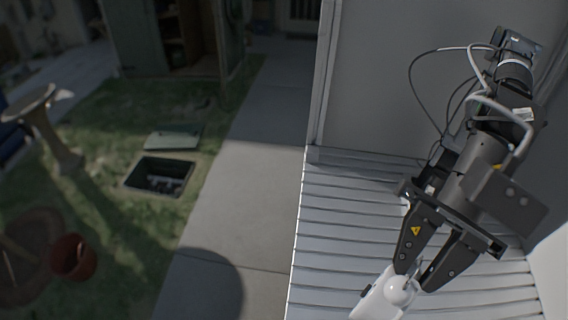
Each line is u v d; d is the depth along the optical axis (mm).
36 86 3025
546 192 398
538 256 388
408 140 642
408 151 672
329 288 434
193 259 1180
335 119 636
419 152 666
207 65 2823
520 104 167
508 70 197
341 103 596
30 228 1196
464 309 380
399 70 498
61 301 899
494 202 134
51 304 897
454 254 208
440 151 465
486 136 189
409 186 228
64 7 3797
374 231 514
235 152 1757
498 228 499
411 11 394
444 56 445
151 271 1117
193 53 2811
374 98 567
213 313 992
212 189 1513
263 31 3871
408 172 643
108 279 1051
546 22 297
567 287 277
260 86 2486
